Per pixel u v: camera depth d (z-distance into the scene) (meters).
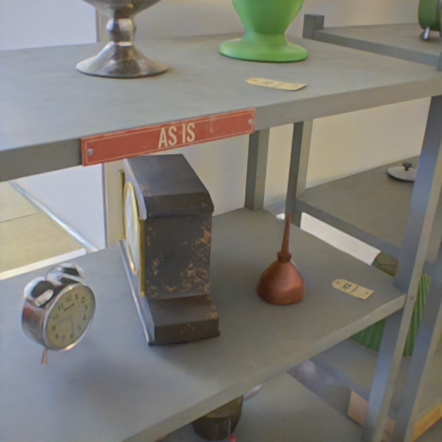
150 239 0.823
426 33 1.152
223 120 0.590
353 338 1.501
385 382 1.098
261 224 1.231
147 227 0.813
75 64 0.776
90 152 0.506
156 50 0.896
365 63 0.882
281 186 1.483
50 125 0.526
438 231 1.239
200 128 0.575
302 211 1.360
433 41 1.154
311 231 3.104
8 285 0.974
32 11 1.202
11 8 1.286
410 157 1.848
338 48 0.999
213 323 0.848
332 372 1.412
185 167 0.922
